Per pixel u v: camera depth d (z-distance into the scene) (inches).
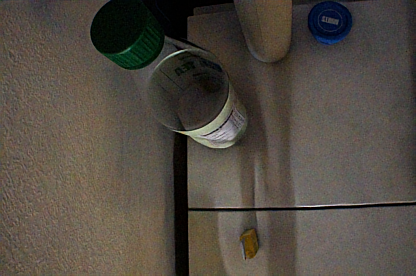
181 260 18.72
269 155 15.21
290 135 15.10
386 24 14.64
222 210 15.47
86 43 10.23
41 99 8.09
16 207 7.02
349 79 14.77
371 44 14.71
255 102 15.70
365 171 14.07
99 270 10.28
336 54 15.06
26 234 7.25
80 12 9.86
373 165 14.01
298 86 15.31
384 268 13.27
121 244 11.94
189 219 15.70
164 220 16.50
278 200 14.84
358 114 14.47
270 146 15.26
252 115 15.65
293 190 14.74
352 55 14.87
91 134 10.45
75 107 9.62
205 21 16.90
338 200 14.19
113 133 11.91
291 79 15.43
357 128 14.40
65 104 9.13
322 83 15.05
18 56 7.25
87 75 10.30
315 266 14.03
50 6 8.39
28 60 7.60
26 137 7.51
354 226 13.86
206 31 16.81
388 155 13.90
